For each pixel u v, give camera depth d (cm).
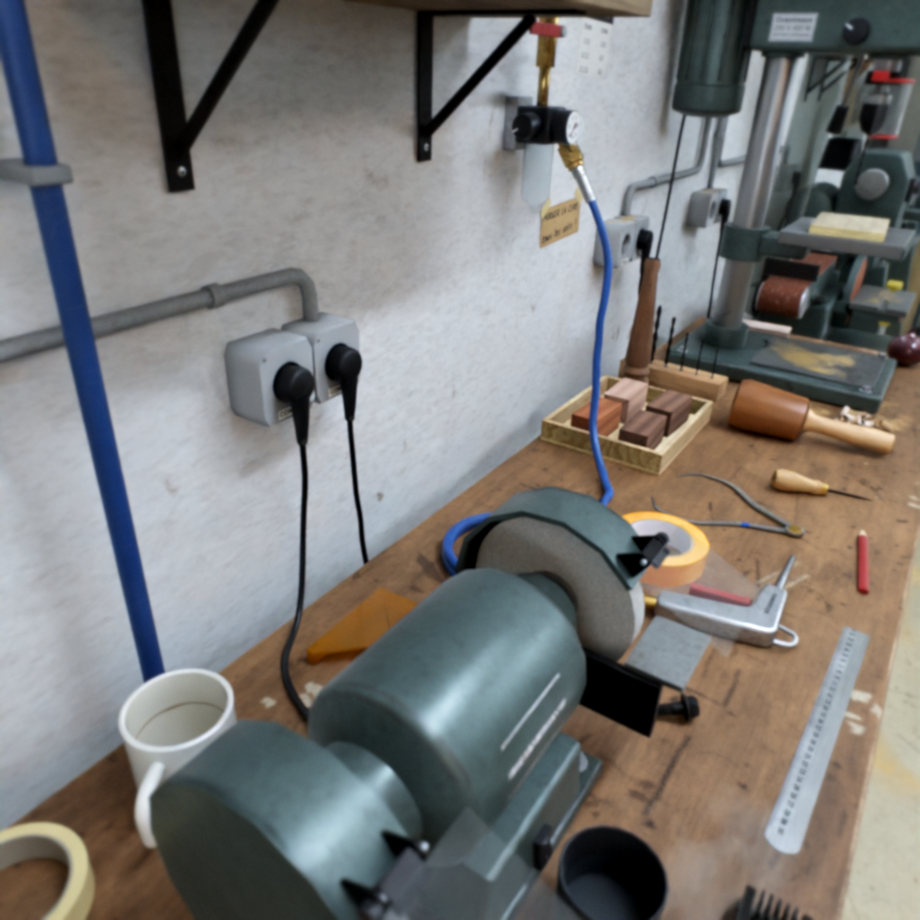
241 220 67.0
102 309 58.2
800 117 243.9
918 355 150.7
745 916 49.0
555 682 48.9
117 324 57.5
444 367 103.3
